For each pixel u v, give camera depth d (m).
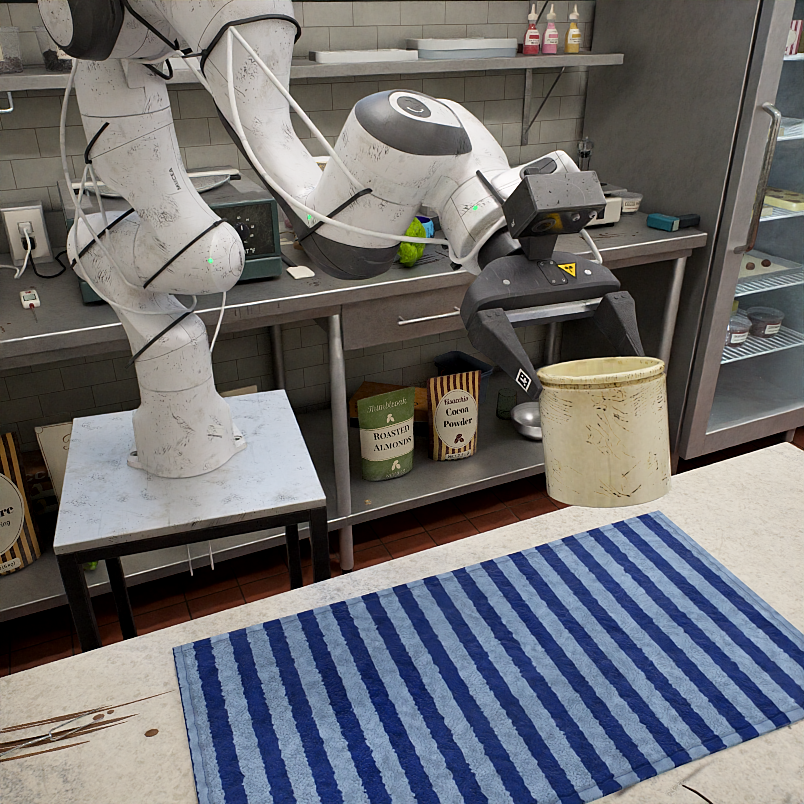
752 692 0.720
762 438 2.915
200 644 0.780
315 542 1.136
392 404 2.221
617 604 0.828
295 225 0.737
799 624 0.805
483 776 0.643
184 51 0.936
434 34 2.326
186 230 0.988
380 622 0.806
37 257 1.972
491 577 0.869
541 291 0.621
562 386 0.559
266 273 1.818
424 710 0.705
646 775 0.643
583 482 0.560
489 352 0.605
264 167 0.748
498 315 0.601
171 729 0.693
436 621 0.807
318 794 0.630
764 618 0.807
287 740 0.676
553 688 0.726
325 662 0.758
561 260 0.649
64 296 1.751
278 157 0.745
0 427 2.278
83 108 0.923
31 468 2.170
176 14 0.727
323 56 2.021
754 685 0.727
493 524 2.442
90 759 0.666
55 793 0.637
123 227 1.019
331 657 0.763
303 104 2.251
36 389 2.275
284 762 0.657
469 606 0.827
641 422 0.546
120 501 1.100
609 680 0.734
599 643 0.777
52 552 1.988
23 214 1.910
